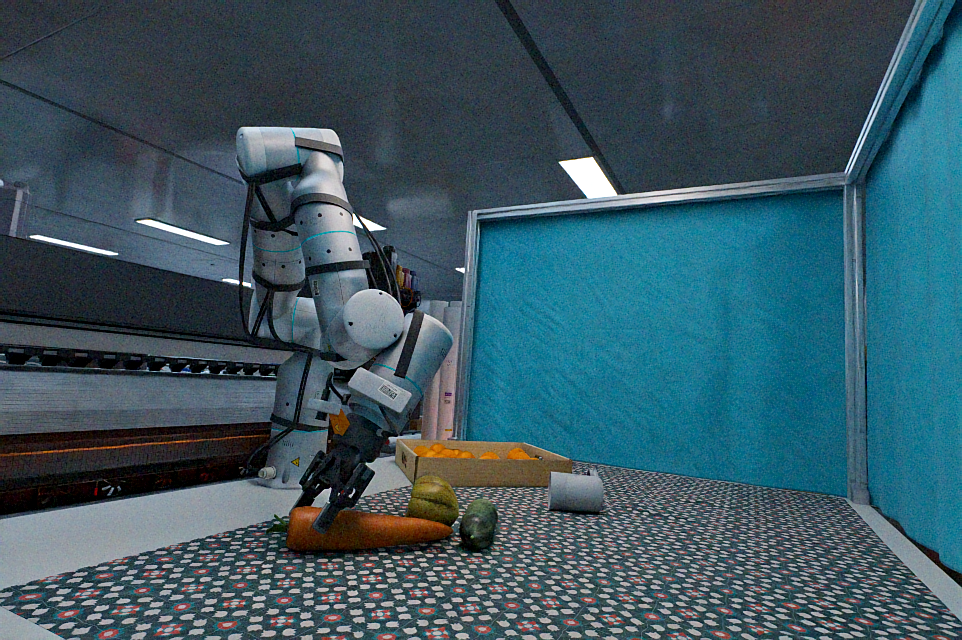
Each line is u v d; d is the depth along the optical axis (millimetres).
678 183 4473
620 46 2737
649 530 971
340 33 2782
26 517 810
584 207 1871
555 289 1928
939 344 910
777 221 1626
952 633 608
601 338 1843
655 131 3606
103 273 1696
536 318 1956
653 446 1702
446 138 3920
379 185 4992
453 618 562
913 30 880
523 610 594
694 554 843
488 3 2489
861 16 2414
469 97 3329
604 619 584
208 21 2756
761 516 1148
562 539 878
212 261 9276
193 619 523
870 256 1432
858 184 1499
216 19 2735
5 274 1474
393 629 529
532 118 3540
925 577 807
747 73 2894
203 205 6001
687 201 1735
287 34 2820
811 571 797
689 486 1462
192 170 4923
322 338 953
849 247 1489
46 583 582
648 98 3206
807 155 3810
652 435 1708
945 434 885
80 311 1639
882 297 1295
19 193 1579
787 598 682
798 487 1518
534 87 3169
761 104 3190
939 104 931
